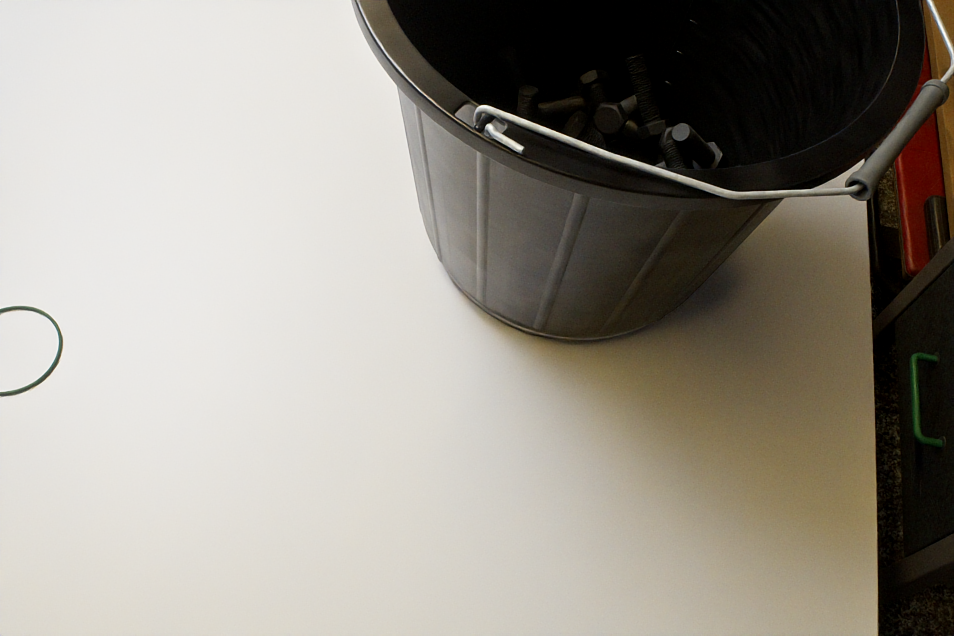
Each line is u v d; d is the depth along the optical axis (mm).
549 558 602
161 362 646
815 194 430
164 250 691
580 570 600
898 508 1488
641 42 713
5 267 672
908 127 455
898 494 1501
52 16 799
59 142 732
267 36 807
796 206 763
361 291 688
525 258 555
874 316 1669
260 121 759
